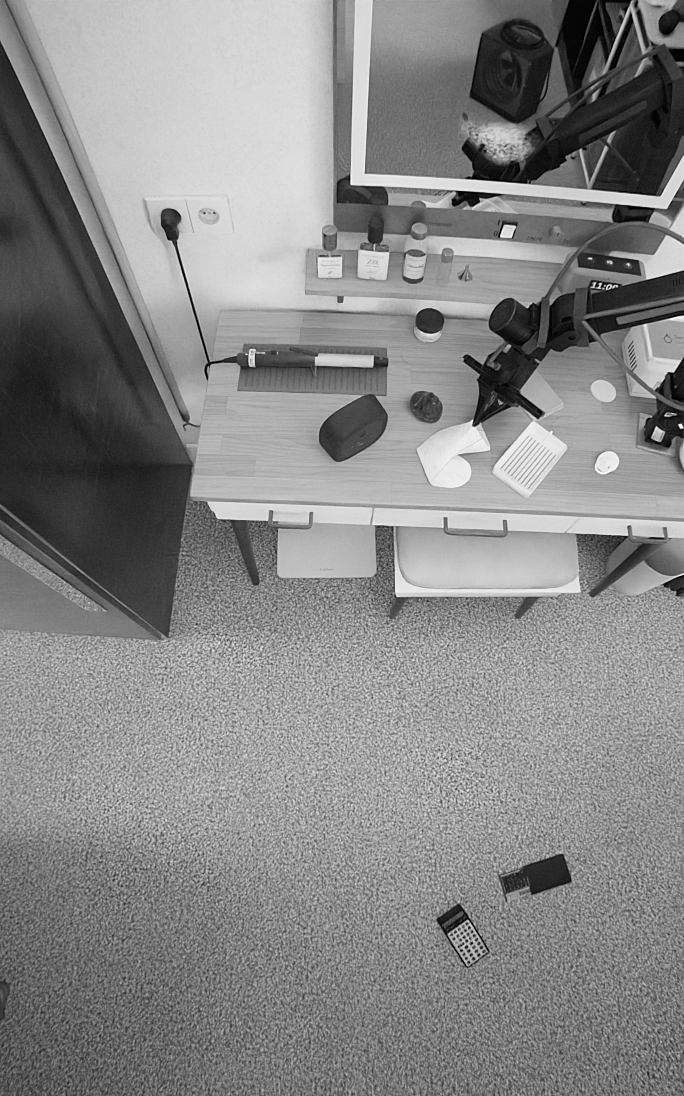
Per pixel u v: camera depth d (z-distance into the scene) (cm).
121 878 153.4
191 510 192.0
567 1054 139.4
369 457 114.8
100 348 117.8
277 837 158.2
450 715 170.4
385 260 103.8
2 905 150.0
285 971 146.0
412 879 154.5
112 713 169.3
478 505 111.6
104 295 117.4
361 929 149.9
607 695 172.3
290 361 117.7
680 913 150.9
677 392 100.0
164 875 154.0
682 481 114.0
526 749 166.9
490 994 144.2
